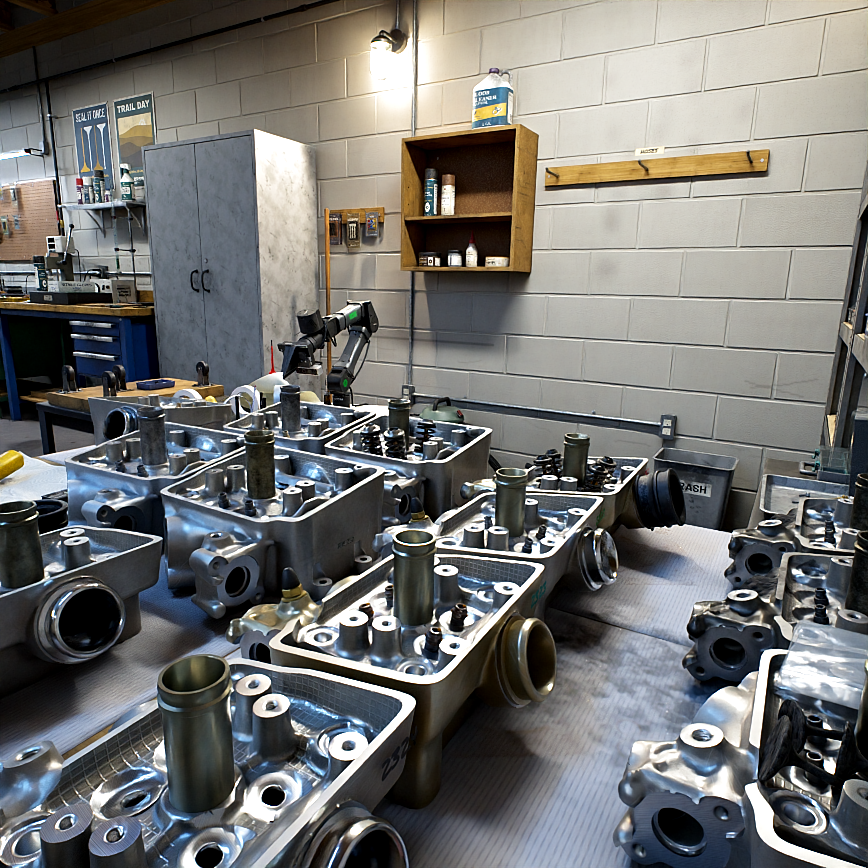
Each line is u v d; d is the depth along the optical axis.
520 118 2.894
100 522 0.578
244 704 0.303
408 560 0.391
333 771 0.265
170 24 3.930
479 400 3.282
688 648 0.482
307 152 3.449
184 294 3.612
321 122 3.471
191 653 0.462
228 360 3.523
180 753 0.250
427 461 0.713
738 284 2.557
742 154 2.449
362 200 3.428
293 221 3.428
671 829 0.294
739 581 0.577
